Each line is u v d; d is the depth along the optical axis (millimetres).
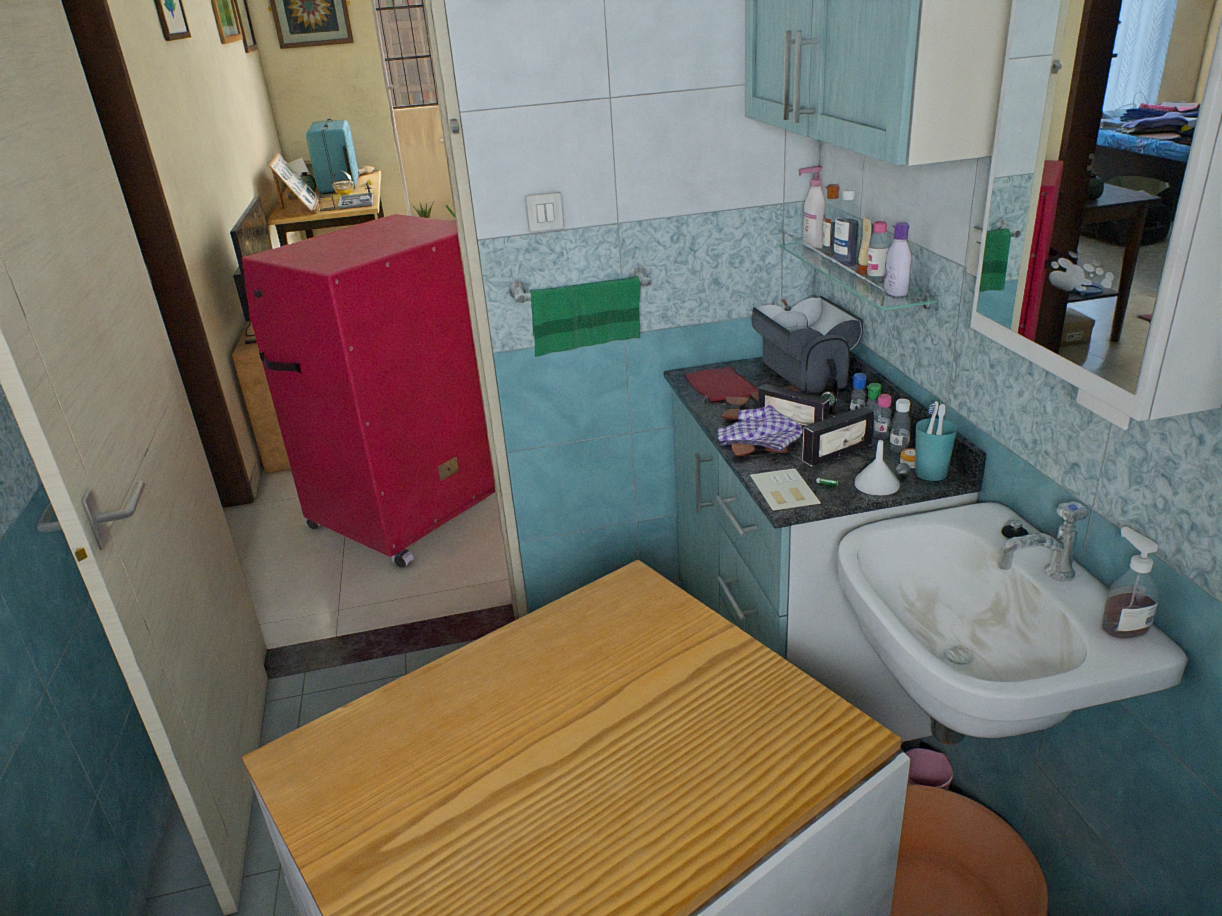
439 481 3214
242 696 2331
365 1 5705
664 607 1585
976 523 1692
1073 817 1700
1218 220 1086
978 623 1641
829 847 1215
